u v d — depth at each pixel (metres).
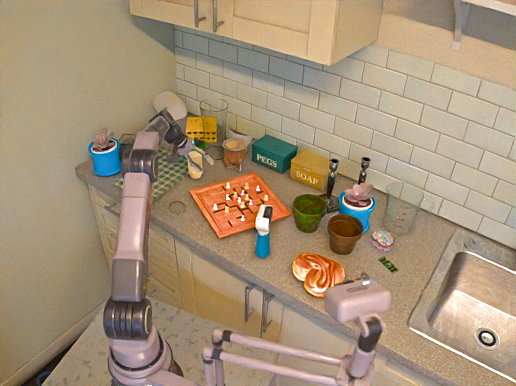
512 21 1.098
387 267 1.341
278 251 1.380
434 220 1.530
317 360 0.770
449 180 1.453
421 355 1.095
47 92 1.472
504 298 1.393
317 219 1.399
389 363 1.215
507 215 1.378
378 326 0.641
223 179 1.664
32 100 1.433
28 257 1.671
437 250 1.410
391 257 1.378
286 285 1.272
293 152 1.709
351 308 0.654
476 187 1.402
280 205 1.529
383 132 1.516
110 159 1.612
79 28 1.474
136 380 1.001
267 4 1.170
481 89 1.239
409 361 1.090
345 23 1.129
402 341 1.130
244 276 1.336
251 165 1.745
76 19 1.447
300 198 1.469
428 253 1.398
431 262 1.366
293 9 1.132
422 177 1.509
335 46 1.133
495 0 0.901
